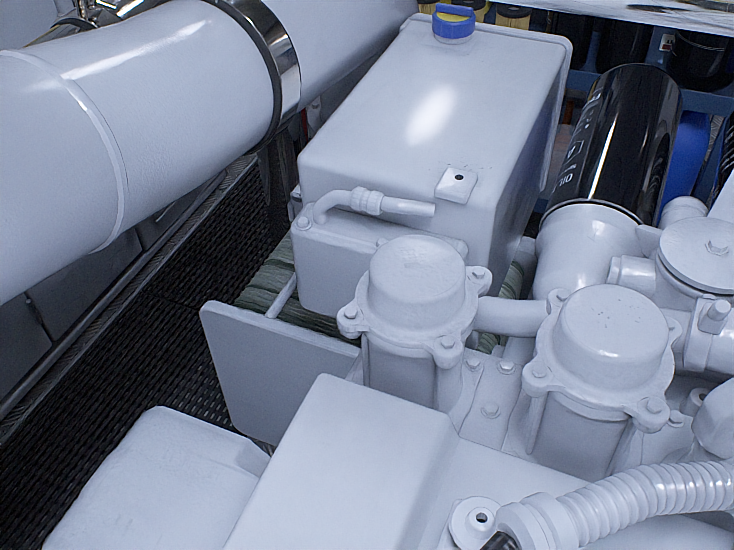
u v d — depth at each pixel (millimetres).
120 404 1511
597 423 555
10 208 509
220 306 1031
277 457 555
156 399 1517
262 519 517
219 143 723
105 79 604
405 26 1059
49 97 556
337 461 551
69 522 687
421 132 849
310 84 869
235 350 1081
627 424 558
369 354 639
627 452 627
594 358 516
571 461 606
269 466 550
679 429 669
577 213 814
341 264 833
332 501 526
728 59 1303
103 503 695
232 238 1881
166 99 648
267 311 1029
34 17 1279
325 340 979
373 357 631
